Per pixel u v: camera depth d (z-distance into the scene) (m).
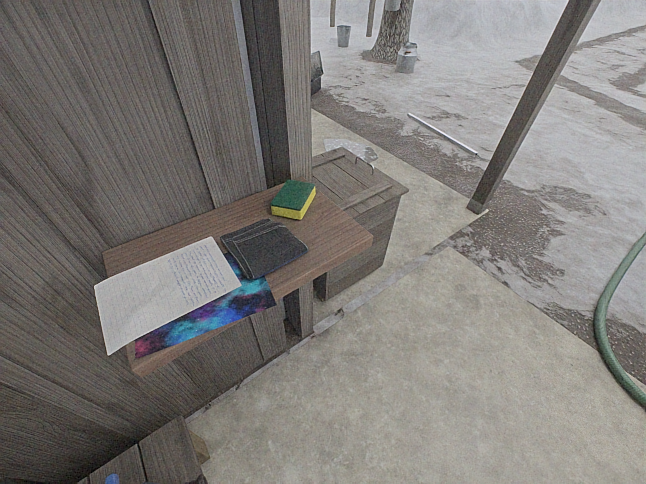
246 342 1.085
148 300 0.468
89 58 0.386
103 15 0.370
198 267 0.518
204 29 0.441
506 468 1.049
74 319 0.601
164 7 0.395
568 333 1.428
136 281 0.495
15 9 0.327
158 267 0.517
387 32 4.777
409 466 1.049
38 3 0.334
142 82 0.435
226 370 1.121
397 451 1.079
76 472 0.927
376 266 1.614
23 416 0.670
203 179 0.588
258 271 0.491
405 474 1.032
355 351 1.346
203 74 0.476
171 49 0.426
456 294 1.580
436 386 1.243
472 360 1.325
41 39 0.351
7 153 0.388
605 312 1.471
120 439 0.966
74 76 0.387
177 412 1.087
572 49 1.370
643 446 1.104
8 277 0.482
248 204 0.650
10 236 0.450
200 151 0.543
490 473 1.038
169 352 0.417
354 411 1.171
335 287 1.457
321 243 0.568
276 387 1.230
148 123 0.471
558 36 1.340
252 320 1.005
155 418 1.019
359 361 1.313
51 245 0.492
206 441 1.091
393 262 1.735
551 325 1.458
